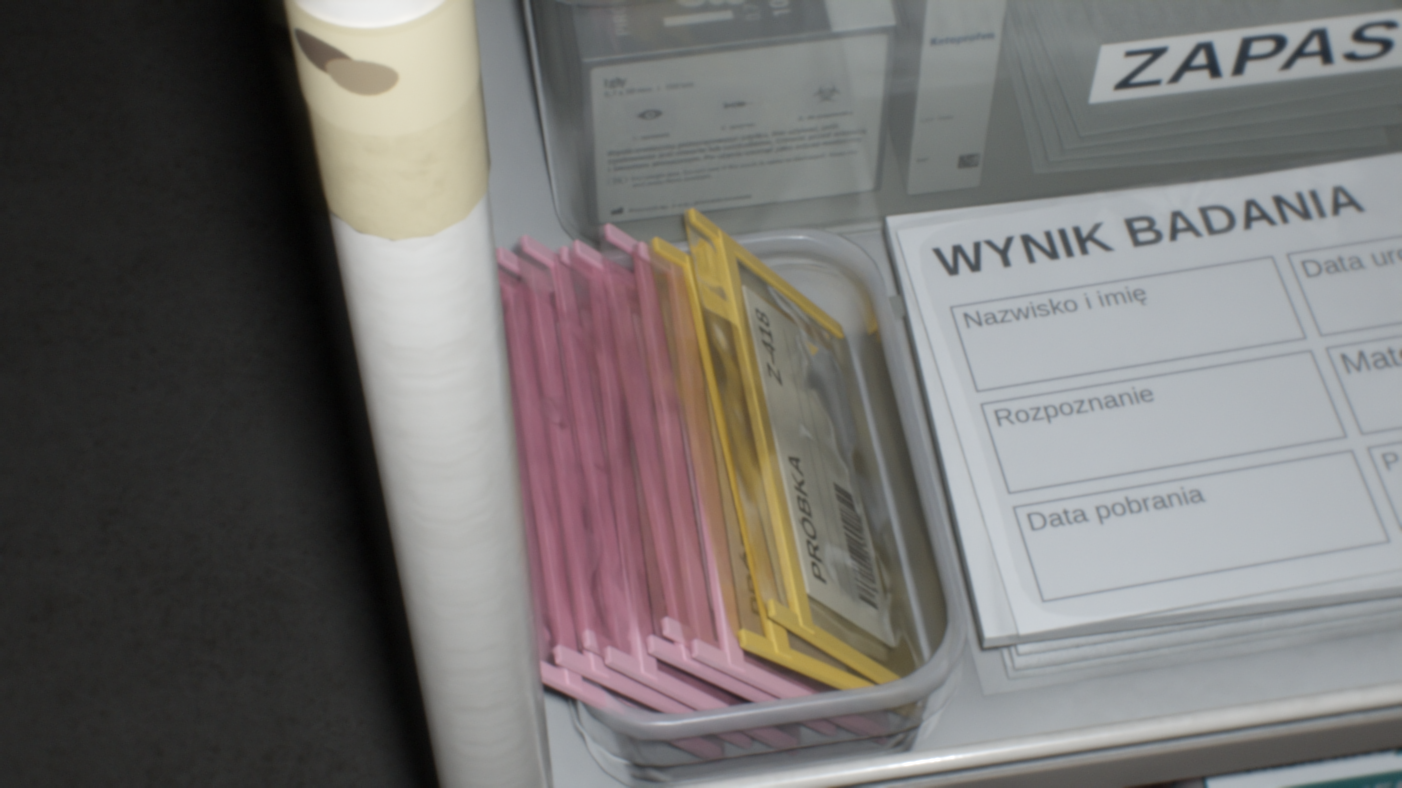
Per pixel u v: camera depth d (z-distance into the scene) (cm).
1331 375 63.7
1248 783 69.3
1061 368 63.8
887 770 56.9
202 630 96.0
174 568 97.5
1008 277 65.5
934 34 66.2
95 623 96.1
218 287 105.4
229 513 99.0
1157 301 65.0
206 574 97.4
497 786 52.1
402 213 36.5
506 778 52.0
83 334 104.0
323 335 104.0
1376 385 63.5
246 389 102.4
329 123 35.3
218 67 112.5
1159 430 62.7
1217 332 64.5
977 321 64.7
